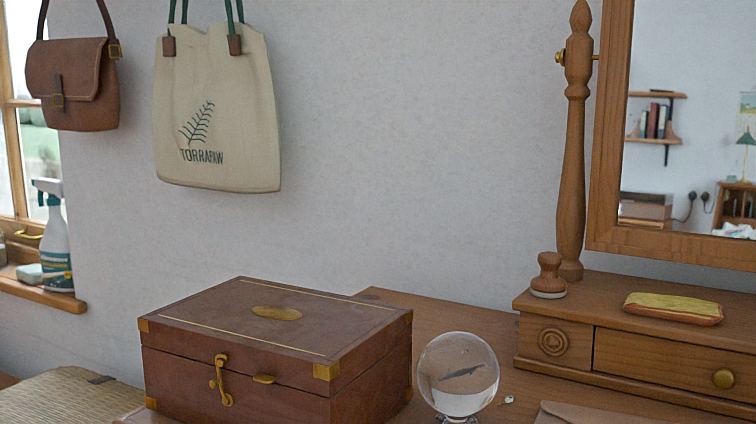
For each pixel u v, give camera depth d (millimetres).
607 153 783
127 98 1349
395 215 1073
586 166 902
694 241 746
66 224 1600
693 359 692
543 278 785
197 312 692
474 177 989
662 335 696
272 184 1100
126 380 1534
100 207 1461
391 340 666
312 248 1173
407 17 996
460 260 1028
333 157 1113
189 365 655
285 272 1217
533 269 969
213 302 720
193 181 1183
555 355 764
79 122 1292
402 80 1020
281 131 1160
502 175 966
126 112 1358
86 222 1498
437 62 985
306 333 638
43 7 1335
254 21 1145
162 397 685
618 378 737
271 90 1070
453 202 1015
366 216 1102
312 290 755
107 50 1251
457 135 991
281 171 1096
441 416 677
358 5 1035
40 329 1686
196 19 1212
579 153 810
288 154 1161
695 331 682
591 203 798
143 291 1439
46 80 1311
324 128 1112
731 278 834
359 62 1053
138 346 1486
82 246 1523
